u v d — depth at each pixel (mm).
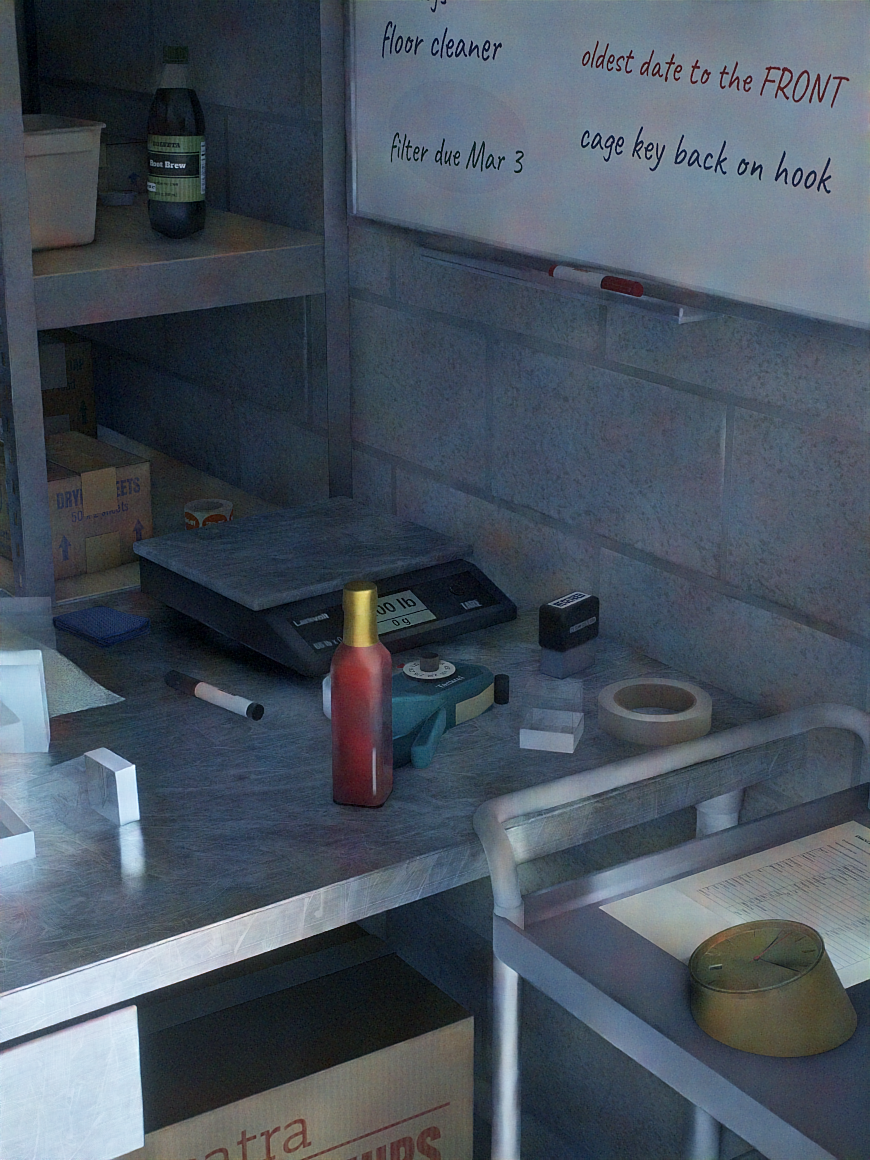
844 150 1757
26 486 2277
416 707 1891
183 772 1841
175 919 1577
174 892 1620
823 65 1758
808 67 1773
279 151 2568
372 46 2324
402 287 2396
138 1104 1571
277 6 2503
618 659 2112
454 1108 2098
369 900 1661
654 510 2089
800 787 1989
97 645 2149
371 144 2365
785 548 1937
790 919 1636
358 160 2395
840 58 1740
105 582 2411
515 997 1622
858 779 1920
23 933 1556
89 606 2271
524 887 2435
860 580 1863
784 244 1840
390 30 2288
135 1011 1544
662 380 2042
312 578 2131
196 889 1624
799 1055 1443
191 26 2690
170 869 1658
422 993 2117
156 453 2967
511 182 2158
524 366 2227
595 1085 2392
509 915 1594
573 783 1686
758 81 1826
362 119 2371
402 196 2334
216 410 2847
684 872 1716
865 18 1708
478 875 1728
